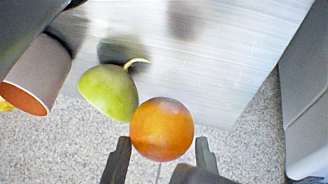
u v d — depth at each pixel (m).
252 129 0.404
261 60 0.233
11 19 0.083
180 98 0.325
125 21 0.225
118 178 0.170
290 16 0.180
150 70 0.285
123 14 0.218
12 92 0.270
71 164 0.347
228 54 0.236
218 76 0.269
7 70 0.105
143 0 0.200
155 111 0.199
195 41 0.231
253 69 0.247
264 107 0.430
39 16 0.107
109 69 0.259
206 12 0.199
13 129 0.365
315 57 0.291
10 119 0.375
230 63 0.247
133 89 0.268
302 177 0.288
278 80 0.468
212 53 0.240
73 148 0.361
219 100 0.311
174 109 0.202
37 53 0.238
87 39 0.258
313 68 0.293
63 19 0.236
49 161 0.345
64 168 0.342
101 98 0.242
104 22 0.231
